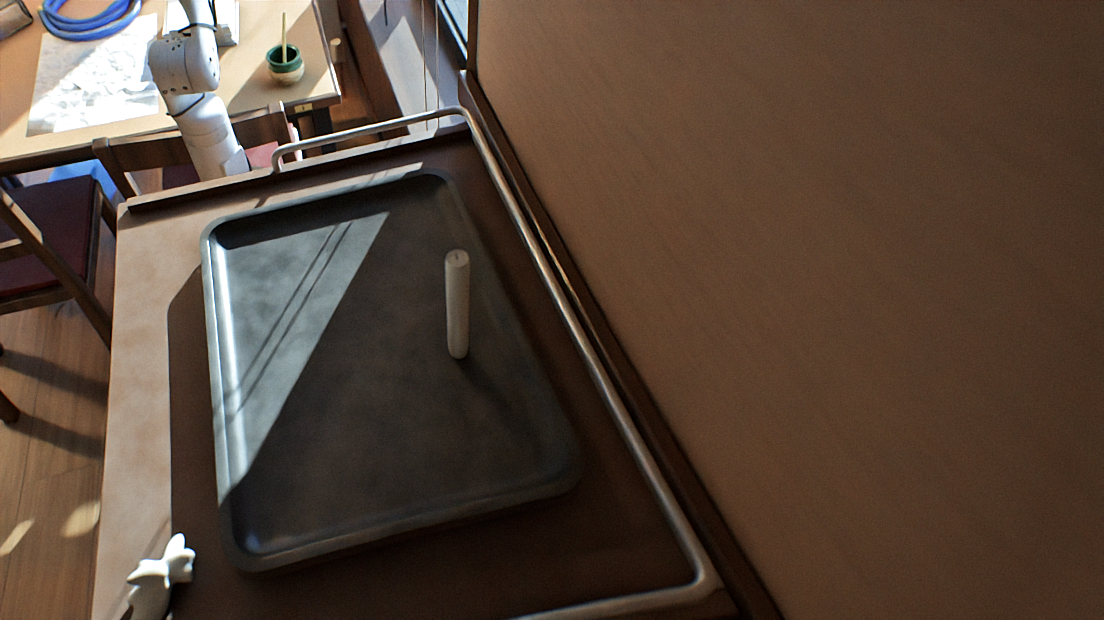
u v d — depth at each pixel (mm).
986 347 349
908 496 420
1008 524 369
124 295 906
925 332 376
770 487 546
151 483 738
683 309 596
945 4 328
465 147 998
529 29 794
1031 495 353
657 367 673
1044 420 336
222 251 904
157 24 1854
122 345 855
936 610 430
